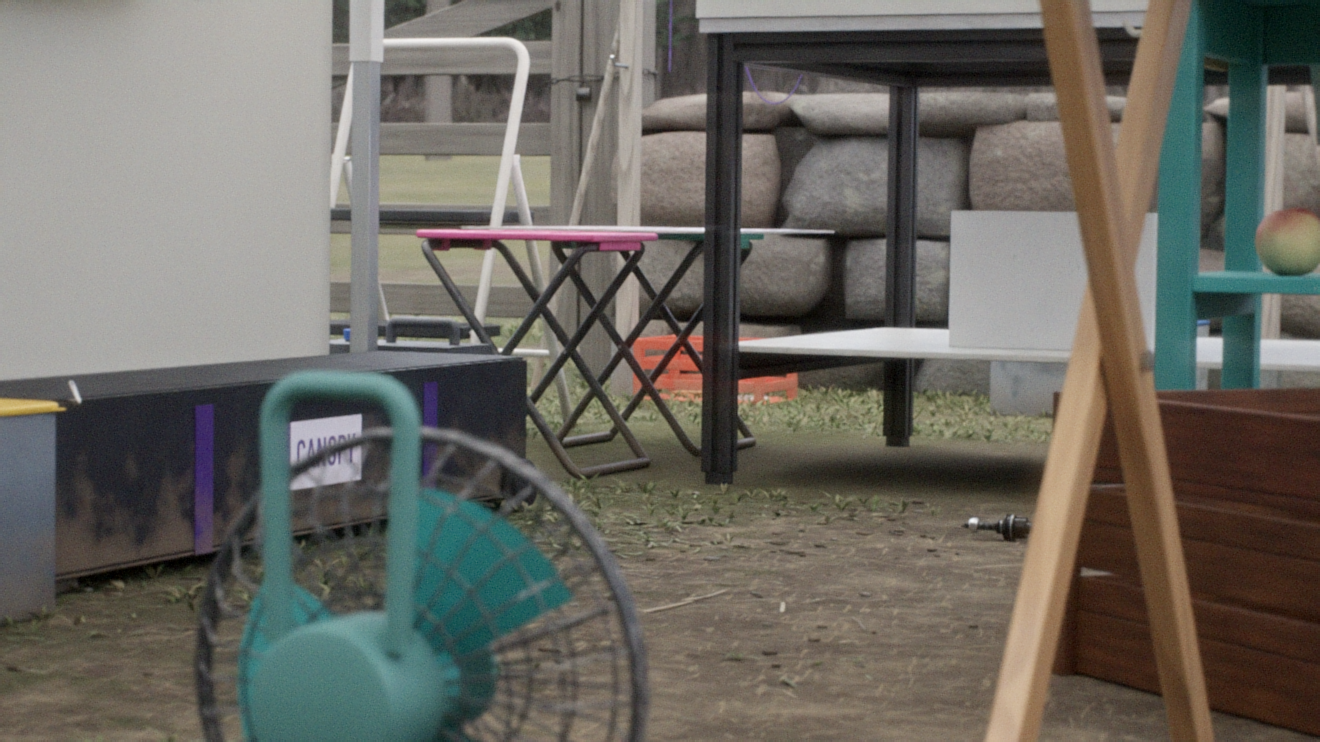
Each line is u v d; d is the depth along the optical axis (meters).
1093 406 1.968
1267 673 2.632
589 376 5.238
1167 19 2.134
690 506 4.525
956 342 4.955
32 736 2.496
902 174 5.714
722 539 4.012
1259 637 2.642
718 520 4.325
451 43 5.921
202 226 4.333
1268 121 6.509
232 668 2.879
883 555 3.911
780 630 3.195
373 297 4.724
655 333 7.736
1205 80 5.460
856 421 6.430
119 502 3.468
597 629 3.182
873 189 7.464
